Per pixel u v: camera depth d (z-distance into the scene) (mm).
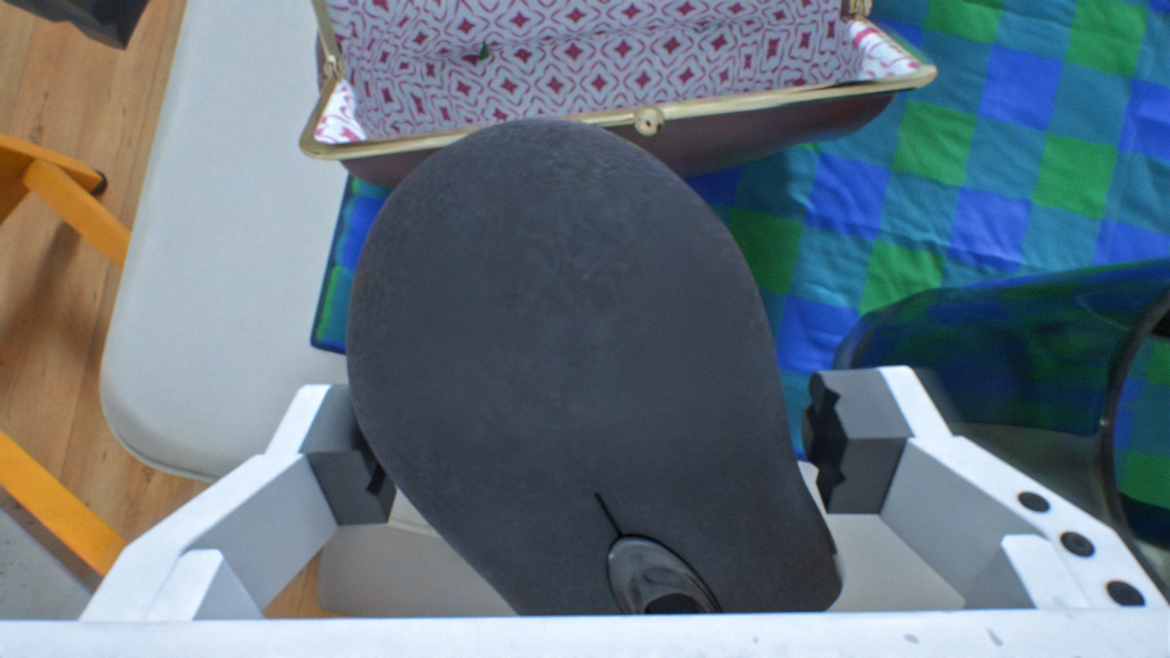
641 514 84
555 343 76
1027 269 312
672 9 288
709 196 312
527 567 90
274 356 313
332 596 454
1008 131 313
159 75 933
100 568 364
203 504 87
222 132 314
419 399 81
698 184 312
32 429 930
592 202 78
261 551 92
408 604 450
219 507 86
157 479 931
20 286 931
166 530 83
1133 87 313
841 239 312
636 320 76
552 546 87
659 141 209
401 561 446
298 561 99
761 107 191
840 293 312
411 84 305
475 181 81
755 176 312
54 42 932
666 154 216
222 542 86
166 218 316
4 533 345
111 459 930
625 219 77
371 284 84
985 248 312
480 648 61
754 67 310
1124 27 313
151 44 933
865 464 94
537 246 76
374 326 83
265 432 315
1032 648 58
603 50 309
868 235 312
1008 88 313
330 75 232
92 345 931
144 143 932
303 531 98
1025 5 313
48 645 64
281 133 313
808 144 313
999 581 75
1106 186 313
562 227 76
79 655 63
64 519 374
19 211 931
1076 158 313
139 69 933
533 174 80
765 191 312
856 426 93
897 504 96
